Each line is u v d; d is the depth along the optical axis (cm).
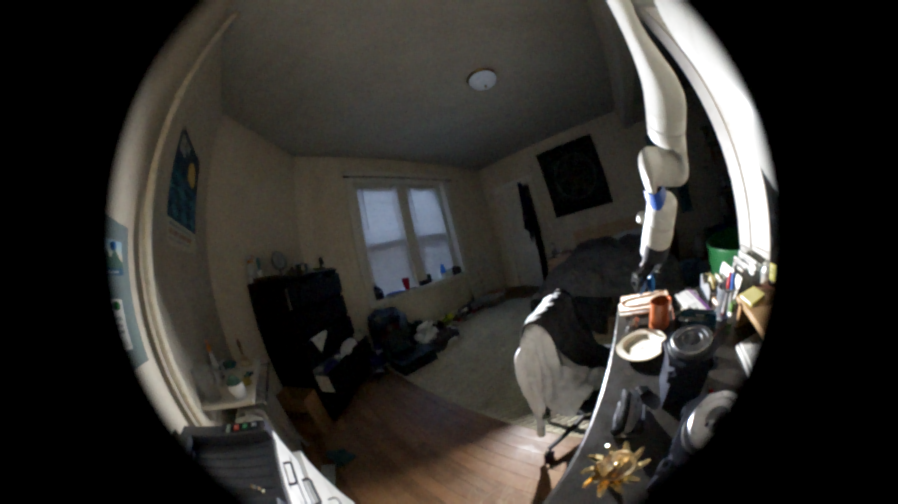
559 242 368.2
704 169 136.8
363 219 286.8
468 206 428.6
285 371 111.8
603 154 282.7
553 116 270.6
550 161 357.1
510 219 436.4
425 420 110.8
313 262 219.2
